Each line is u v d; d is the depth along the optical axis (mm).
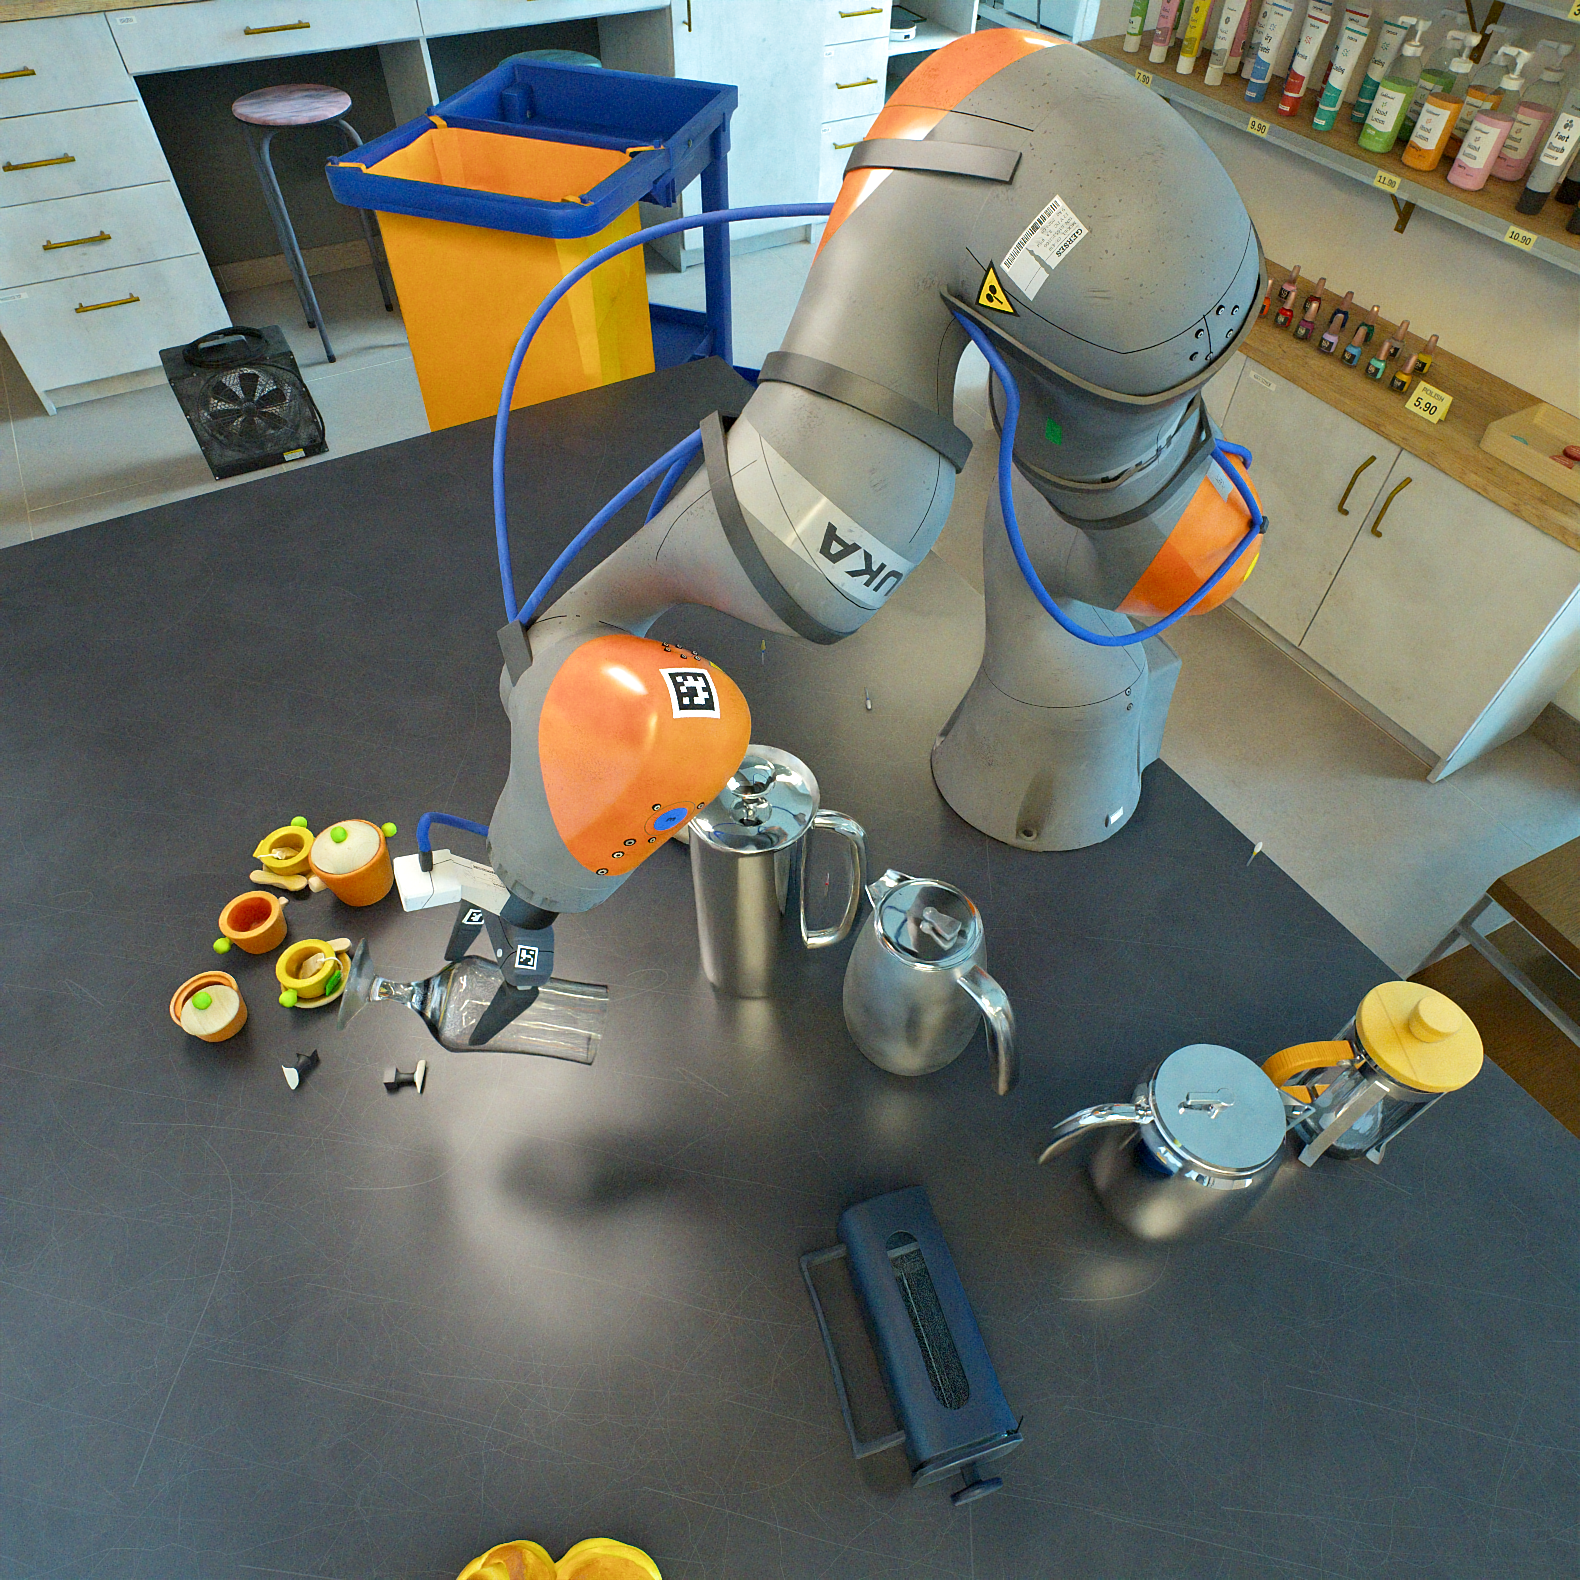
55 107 2541
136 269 2845
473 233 1755
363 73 3304
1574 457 1855
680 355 2360
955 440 569
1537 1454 782
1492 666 1963
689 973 1031
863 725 1258
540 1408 786
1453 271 2091
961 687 1304
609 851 658
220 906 1070
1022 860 1131
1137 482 741
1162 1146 751
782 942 950
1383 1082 811
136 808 1150
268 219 3438
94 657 1304
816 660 1330
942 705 1283
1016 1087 875
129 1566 719
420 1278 844
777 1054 978
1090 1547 739
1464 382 2061
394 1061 964
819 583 571
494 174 1966
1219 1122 747
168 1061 959
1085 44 2366
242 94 3185
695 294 3580
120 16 2492
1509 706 2084
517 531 1492
